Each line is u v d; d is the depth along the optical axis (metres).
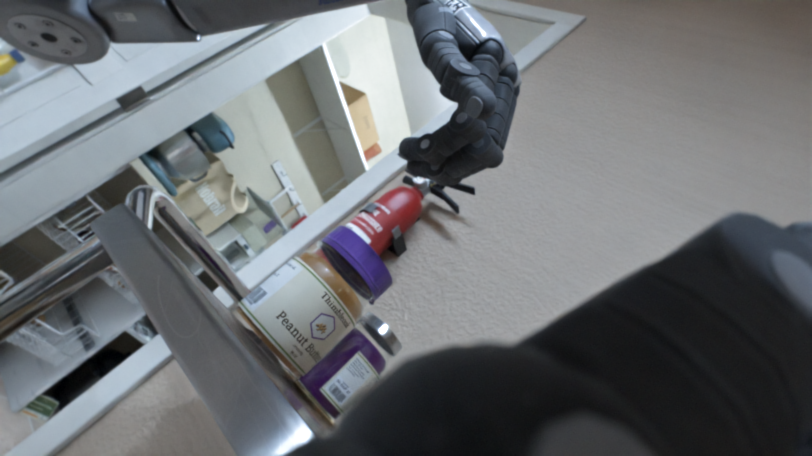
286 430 0.198
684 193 0.846
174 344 0.239
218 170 2.025
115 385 0.783
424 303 0.794
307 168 2.664
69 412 0.765
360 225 0.818
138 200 0.364
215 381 0.220
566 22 1.310
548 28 1.307
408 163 0.397
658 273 0.051
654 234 0.799
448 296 0.794
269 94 2.270
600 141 0.980
